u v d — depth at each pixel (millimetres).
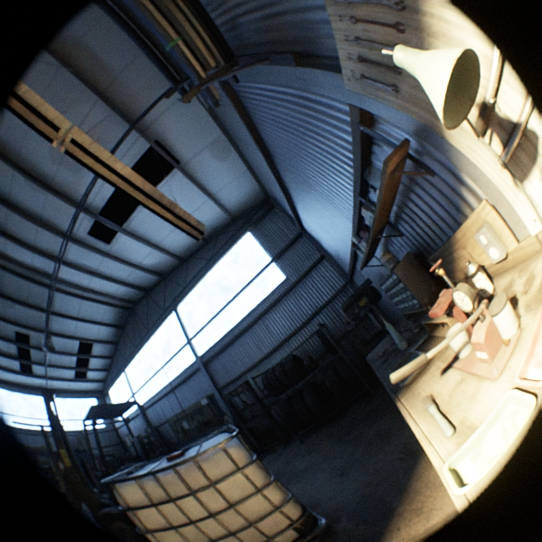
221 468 723
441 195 643
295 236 4690
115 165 723
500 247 304
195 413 4238
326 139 1194
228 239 5445
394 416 1410
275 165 2704
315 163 1646
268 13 436
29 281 2373
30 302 2530
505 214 254
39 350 2852
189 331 5214
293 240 4680
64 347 4126
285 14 400
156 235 4703
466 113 116
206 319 5105
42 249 2471
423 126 410
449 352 457
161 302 5999
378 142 795
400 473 585
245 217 5558
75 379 4793
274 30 541
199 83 847
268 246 5007
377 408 1896
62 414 3083
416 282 987
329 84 618
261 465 857
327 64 568
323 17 335
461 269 630
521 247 207
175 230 4921
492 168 223
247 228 5292
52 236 2534
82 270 3843
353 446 1450
